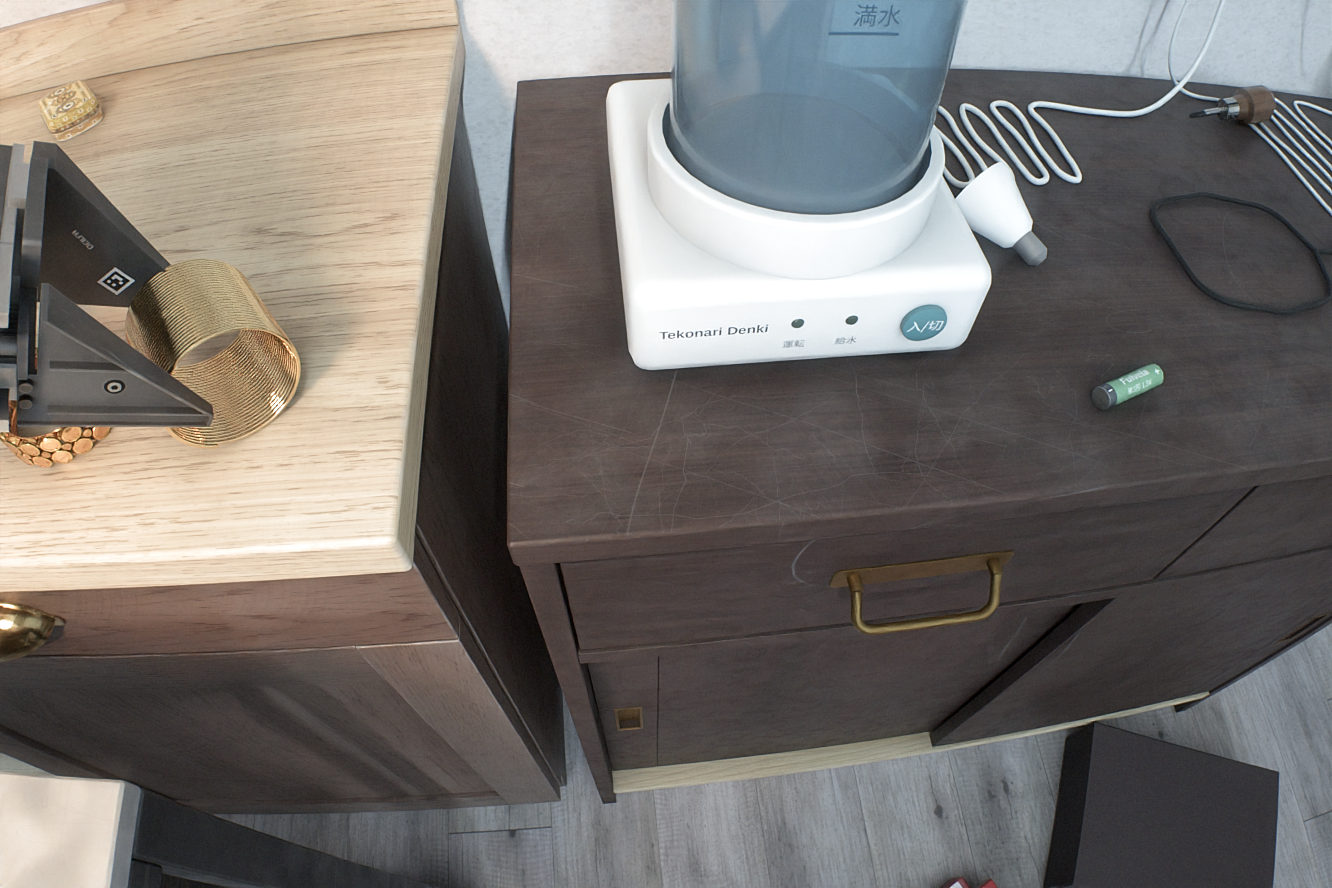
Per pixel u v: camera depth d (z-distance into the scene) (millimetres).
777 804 1088
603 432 425
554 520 394
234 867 374
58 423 284
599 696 728
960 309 417
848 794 1095
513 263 501
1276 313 480
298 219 452
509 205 760
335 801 942
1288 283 505
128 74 569
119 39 546
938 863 1034
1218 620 727
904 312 415
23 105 554
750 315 406
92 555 323
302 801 940
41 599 404
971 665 790
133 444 358
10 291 237
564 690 618
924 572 497
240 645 477
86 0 527
